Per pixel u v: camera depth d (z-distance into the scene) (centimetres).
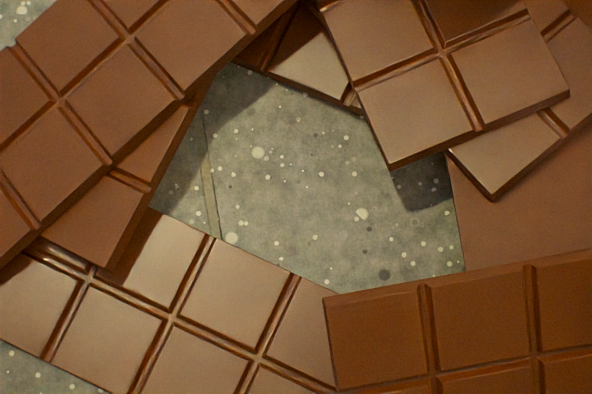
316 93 42.5
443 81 39.1
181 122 40.5
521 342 37.1
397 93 39.3
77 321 40.9
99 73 41.3
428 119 38.8
